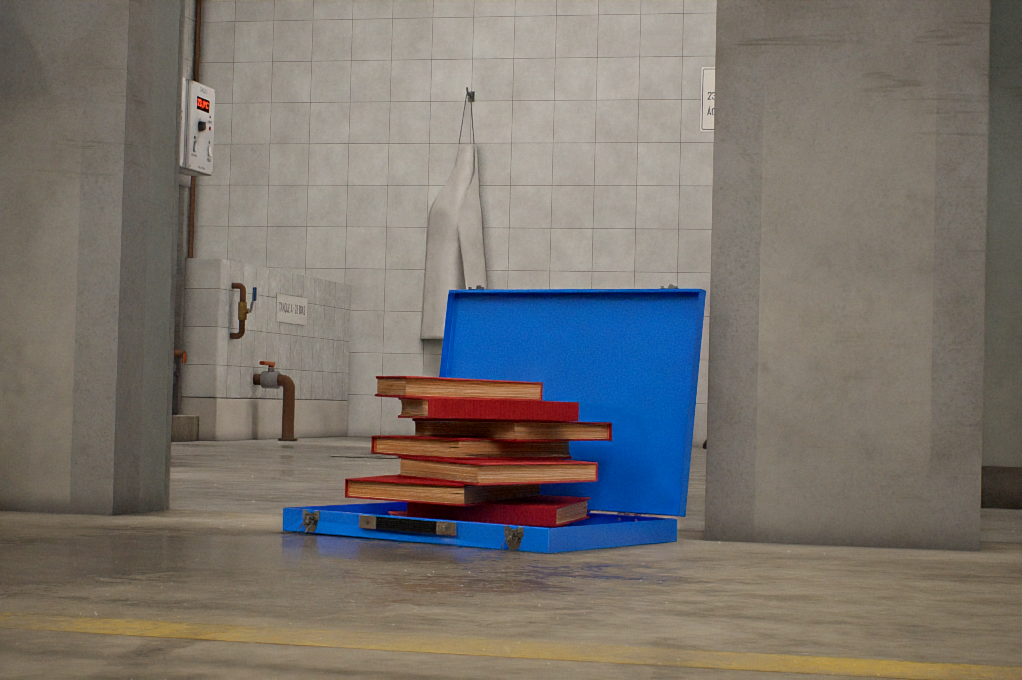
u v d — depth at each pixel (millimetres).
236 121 9866
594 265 9436
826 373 2836
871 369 2822
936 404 2800
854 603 1994
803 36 2860
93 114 3103
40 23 3129
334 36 9767
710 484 2867
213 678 1352
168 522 2953
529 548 2561
